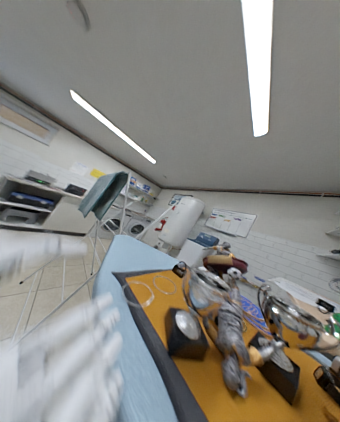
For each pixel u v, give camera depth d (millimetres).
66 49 809
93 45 735
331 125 720
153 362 122
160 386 106
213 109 865
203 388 114
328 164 981
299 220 1331
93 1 566
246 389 120
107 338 130
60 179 1977
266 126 827
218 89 737
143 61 728
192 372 123
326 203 1263
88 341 72
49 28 727
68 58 862
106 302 105
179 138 1283
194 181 2322
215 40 556
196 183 2389
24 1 648
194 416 95
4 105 1523
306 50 500
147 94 924
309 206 1335
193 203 1879
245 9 442
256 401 118
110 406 63
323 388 151
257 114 763
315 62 521
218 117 910
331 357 735
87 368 68
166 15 534
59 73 1008
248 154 1171
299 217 1343
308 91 614
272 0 420
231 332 154
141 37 629
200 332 150
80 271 1159
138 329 149
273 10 442
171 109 979
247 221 1649
